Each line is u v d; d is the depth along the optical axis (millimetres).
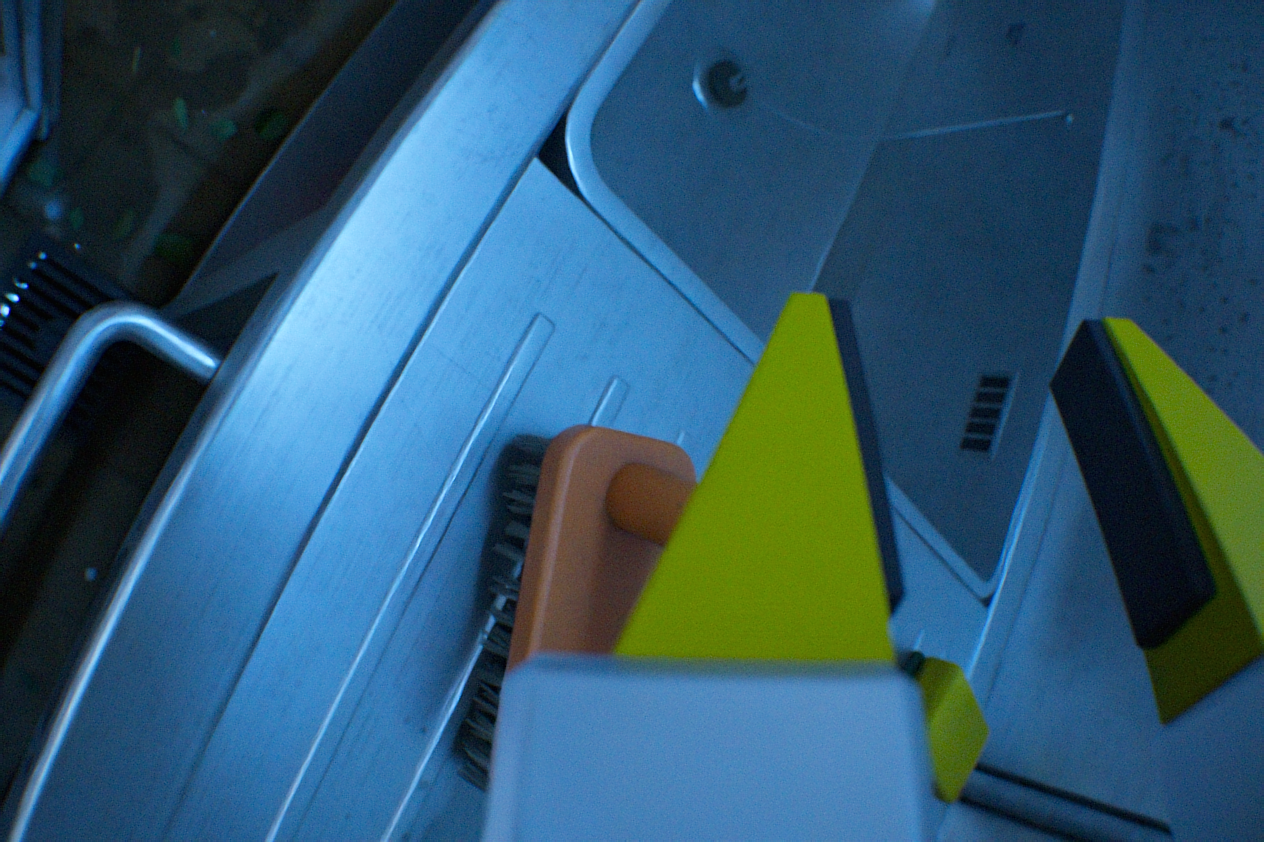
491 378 296
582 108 307
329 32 1016
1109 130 719
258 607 242
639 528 267
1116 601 568
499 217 292
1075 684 559
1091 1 817
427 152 266
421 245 268
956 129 866
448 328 283
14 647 822
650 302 342
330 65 1025
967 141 844
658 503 258
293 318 242
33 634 838
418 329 271
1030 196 745
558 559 267
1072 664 568
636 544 289
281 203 804
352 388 257
